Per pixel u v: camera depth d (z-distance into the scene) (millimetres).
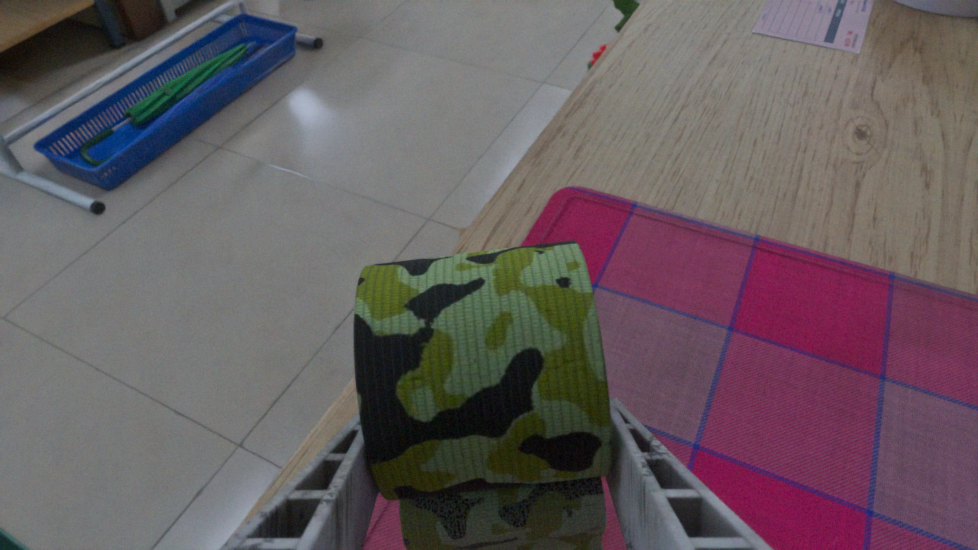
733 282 308
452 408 135
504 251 155
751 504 236
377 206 1492
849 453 249
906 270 314
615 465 147
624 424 148
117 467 1076
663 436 256
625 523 136
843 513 233
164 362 1216
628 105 414
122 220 1485
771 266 314
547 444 138
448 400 135
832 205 346
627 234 332
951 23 473
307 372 1192
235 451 1089
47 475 1069
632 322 294
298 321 1272
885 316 292
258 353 1223
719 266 315
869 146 379
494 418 135
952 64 436
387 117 1729
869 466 245
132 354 1230
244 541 101
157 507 1028
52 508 1031
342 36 2031
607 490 242
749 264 315
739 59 447
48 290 1346
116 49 2019
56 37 2084
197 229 1458
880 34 465
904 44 455
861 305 297
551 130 398
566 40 1975
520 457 139
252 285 1339
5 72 1946
